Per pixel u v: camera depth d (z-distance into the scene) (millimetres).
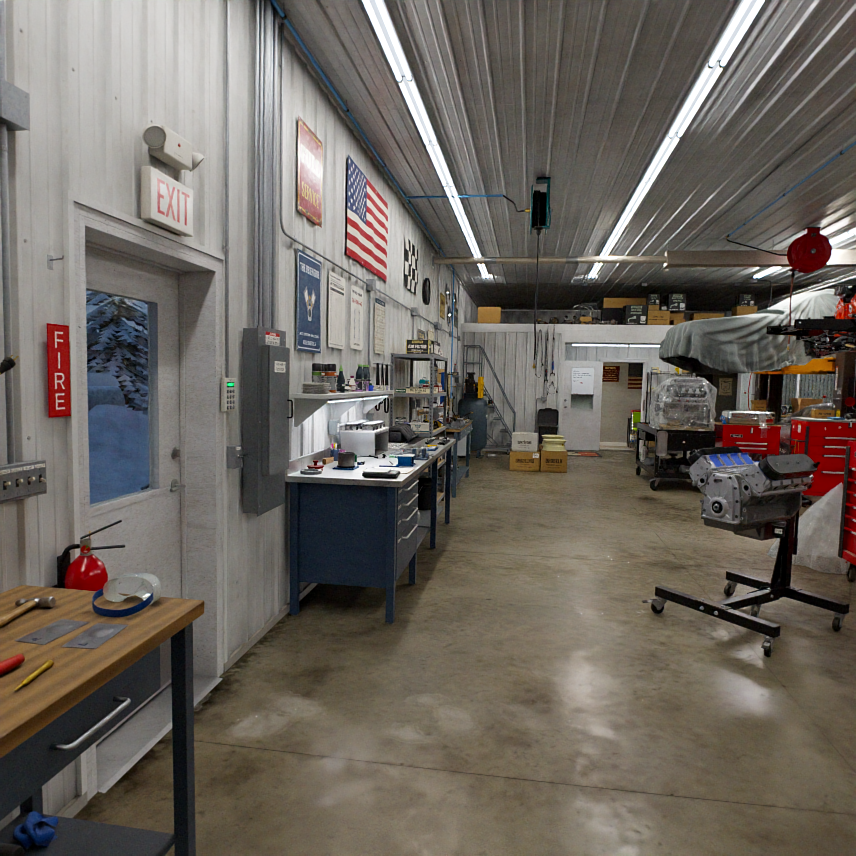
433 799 2390
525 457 11253
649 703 3146
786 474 3801
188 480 3258
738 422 9449
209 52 3031
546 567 5439
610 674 3455
